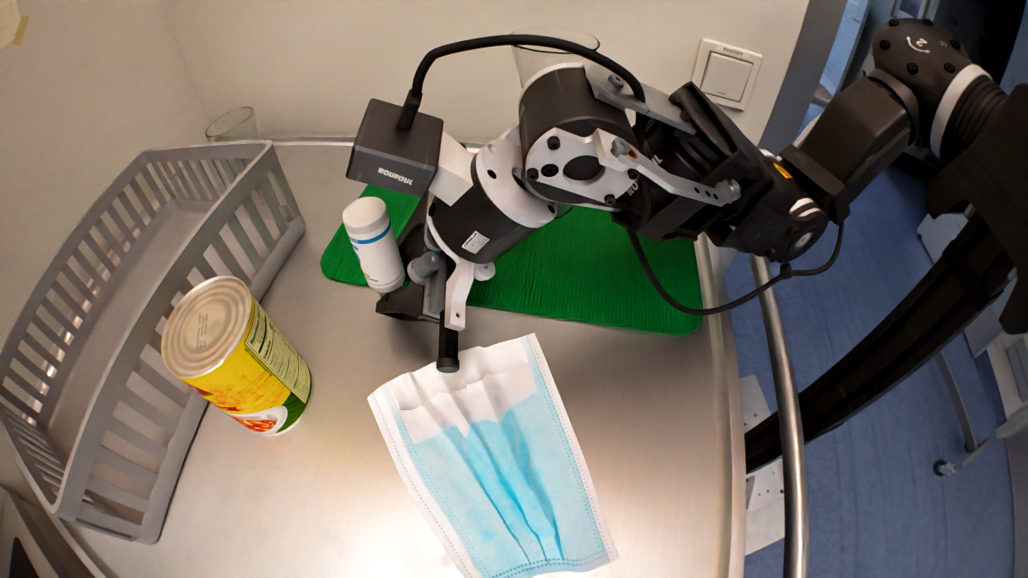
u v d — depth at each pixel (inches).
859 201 80.22
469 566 8.20
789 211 9.79
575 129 6.40
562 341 12.38
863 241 70.27
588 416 10.86
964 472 34.83
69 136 11.08
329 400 10.88
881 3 74.96
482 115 20.57
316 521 8.64
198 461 9.12
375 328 12.51
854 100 8.90
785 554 8.55
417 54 18.08
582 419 10.81
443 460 9.62
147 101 16.42
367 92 20.21
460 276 8.97
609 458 10.09
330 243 14.70
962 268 7.24
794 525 8.81
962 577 22.54
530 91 7.29
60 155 10.78
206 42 17.39
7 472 6.33
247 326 7.80
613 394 11.28
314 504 8.93
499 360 11.91
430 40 17.39
